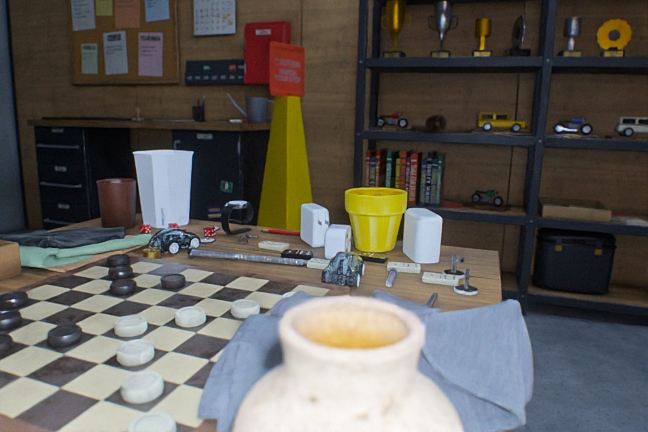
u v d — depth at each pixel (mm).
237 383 340
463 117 2570
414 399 194
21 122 3650
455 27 2349
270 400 201
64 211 3096
